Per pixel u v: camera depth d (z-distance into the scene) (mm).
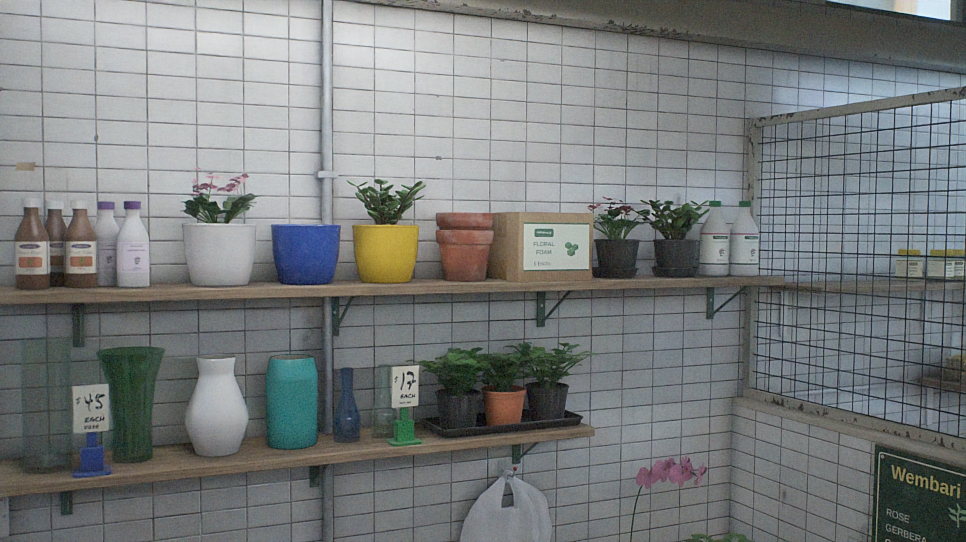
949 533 1950
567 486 2386
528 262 2063
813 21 2558
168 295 1726
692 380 2541
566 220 2101
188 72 1927
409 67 2136
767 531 2482
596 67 2352
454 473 2245
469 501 2267
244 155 1986
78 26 1831
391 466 2173
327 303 2048
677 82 2462
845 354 2785
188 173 1938
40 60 1806
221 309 1984
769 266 2636
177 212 1933
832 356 2763
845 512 2229
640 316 2454
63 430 1862
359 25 2079
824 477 2290
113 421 1902
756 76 2577
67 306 1852
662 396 2500
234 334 1999
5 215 1795
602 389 2415
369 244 1950
